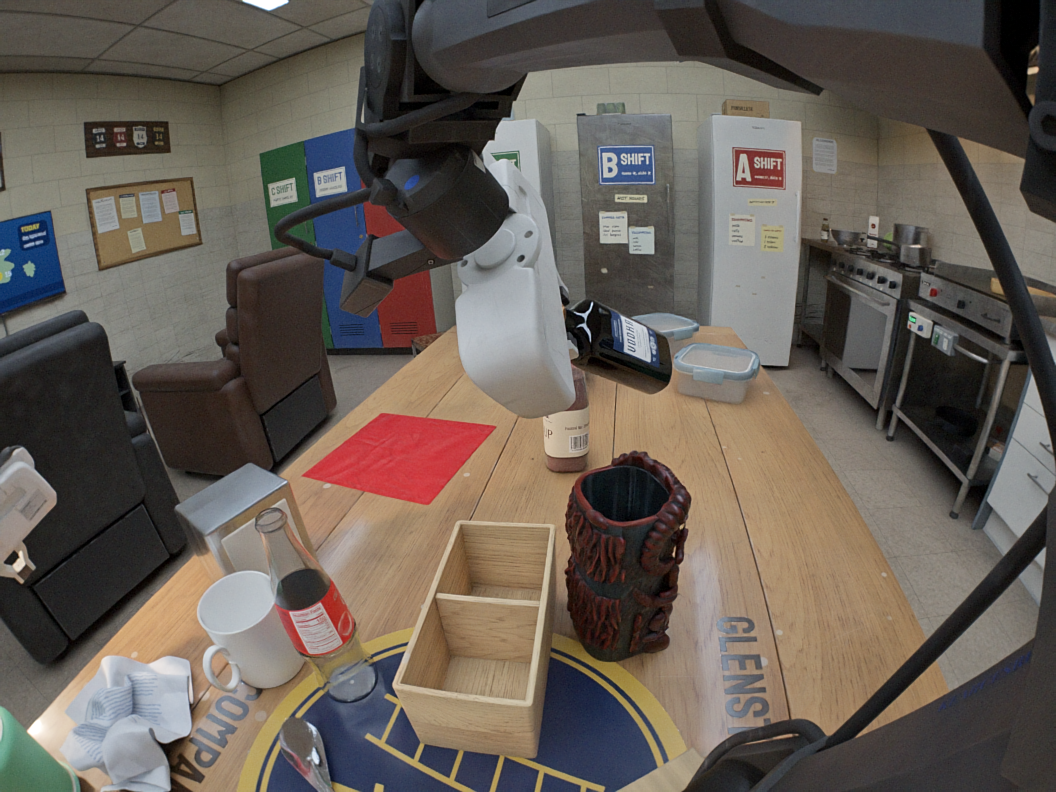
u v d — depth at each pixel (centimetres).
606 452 75.1
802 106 270.9
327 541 58.0
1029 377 99.9
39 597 93.3
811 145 281.6
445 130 20.6
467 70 15.8
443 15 13.7
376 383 325.9
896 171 246.6
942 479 159.5
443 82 17.0
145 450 138.5
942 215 201.9
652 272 290.7
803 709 30.0
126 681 30.3
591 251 294.3
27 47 137.5
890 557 127.7
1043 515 6.2
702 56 6.8
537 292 26.2
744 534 53.2
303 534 50.5
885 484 165.8
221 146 379.3
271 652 35.3
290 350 215.1
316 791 26.9
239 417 188.3
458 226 24.2
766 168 245.7
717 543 52.5
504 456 76.4
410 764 30.1
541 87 312.5
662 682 36.1
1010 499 106.0
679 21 6.4
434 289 355.5
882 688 10.4
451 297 392.3
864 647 33.9
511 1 10.1
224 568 41.0
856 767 7.5
